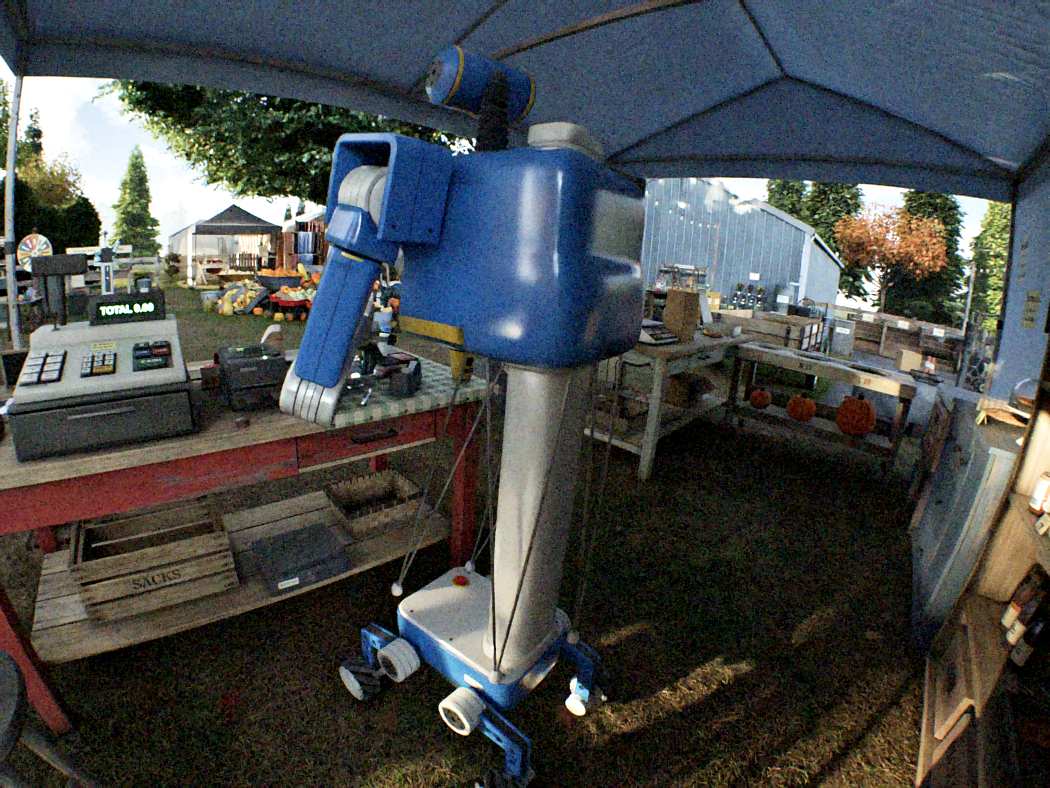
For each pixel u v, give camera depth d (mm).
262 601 1071
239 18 1622
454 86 689
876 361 8072
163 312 939
